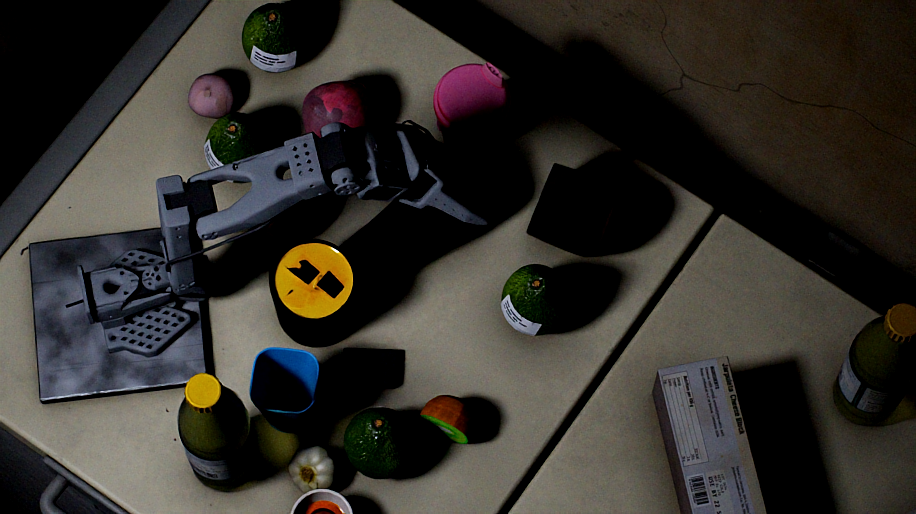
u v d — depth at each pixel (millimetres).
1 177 2530
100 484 2429
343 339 2483
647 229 2527
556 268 2511
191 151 2553
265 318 2490
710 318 2494
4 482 2919
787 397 2466
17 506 3038
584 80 2704
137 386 2448
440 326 2489
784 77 2398
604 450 2445
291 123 2565
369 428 2353
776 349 2483
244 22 2604
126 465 2436
